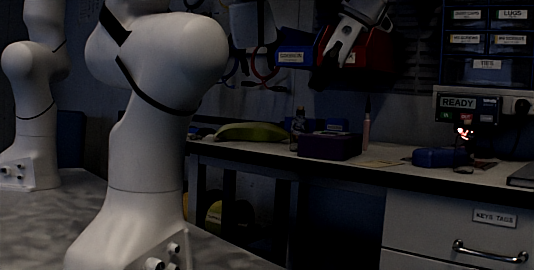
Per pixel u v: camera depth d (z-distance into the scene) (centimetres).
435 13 132.5
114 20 61.6
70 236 82.3
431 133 135.3
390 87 142.5
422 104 136.7
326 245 156.5
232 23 102.6
